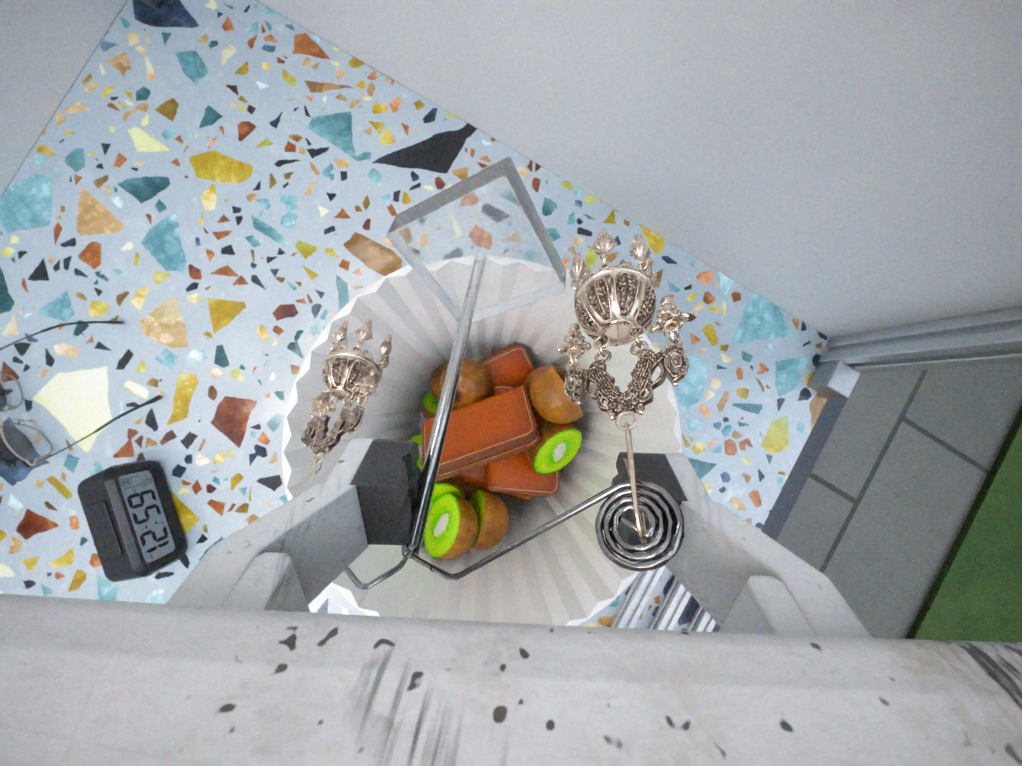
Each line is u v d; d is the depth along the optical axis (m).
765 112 0.325
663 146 0.411
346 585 0.272
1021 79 0.229
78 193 0.509
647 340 0.286
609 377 0.089
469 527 0.341
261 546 0.063
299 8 0.499
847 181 0.343
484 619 0.300
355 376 0.141
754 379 0.564
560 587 0.313
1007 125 0.251
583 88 0.395
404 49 0.473
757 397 0.564
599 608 0.280
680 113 0.366
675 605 0.530
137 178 0.515
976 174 0.286
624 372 0.327
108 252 0.511
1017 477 1.455
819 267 0.455
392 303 0.301
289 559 0.061
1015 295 0.358
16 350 0.501
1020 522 1.453
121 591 0.504
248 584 0.057
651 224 0.543
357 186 0.533
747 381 0.563
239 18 0.526
